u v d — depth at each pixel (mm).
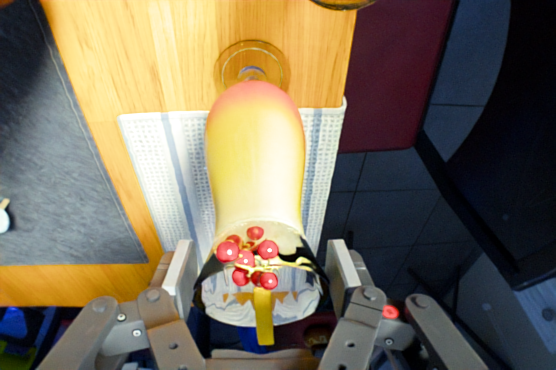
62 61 302
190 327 2549
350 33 309
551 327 1348
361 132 749
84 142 368
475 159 643
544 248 504
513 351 1672
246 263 132
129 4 275
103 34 291
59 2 268
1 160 376
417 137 795
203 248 527
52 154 376
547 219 507
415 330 110
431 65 646
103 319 108
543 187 512
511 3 479
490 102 599
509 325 1704
